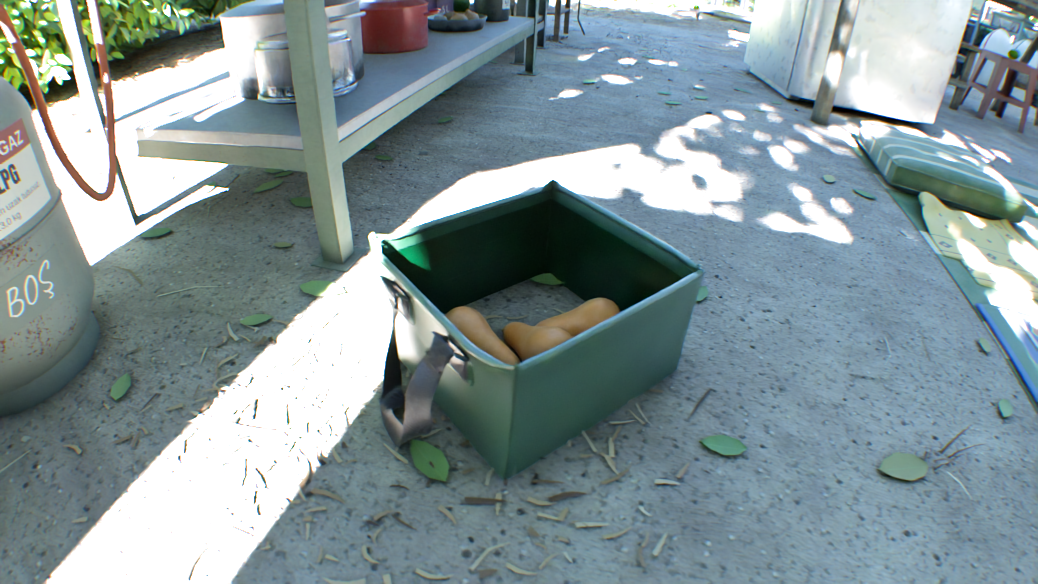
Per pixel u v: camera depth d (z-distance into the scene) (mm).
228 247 879
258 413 589
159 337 683
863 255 943
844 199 1163
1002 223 1127
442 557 462
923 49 1627
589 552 471
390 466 543
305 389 625
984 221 1121
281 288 787
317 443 561
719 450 563
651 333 566
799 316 774
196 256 854
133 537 440
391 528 484
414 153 1241
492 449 532
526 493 524
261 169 1159
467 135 1350
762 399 631
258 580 426
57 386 580
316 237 911
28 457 493
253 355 667
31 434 520
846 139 1579
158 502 477
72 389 588
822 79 1627
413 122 1428
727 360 689
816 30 1686
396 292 546
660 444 576
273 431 564
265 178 1118
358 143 815
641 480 537
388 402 612
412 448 557
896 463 538
